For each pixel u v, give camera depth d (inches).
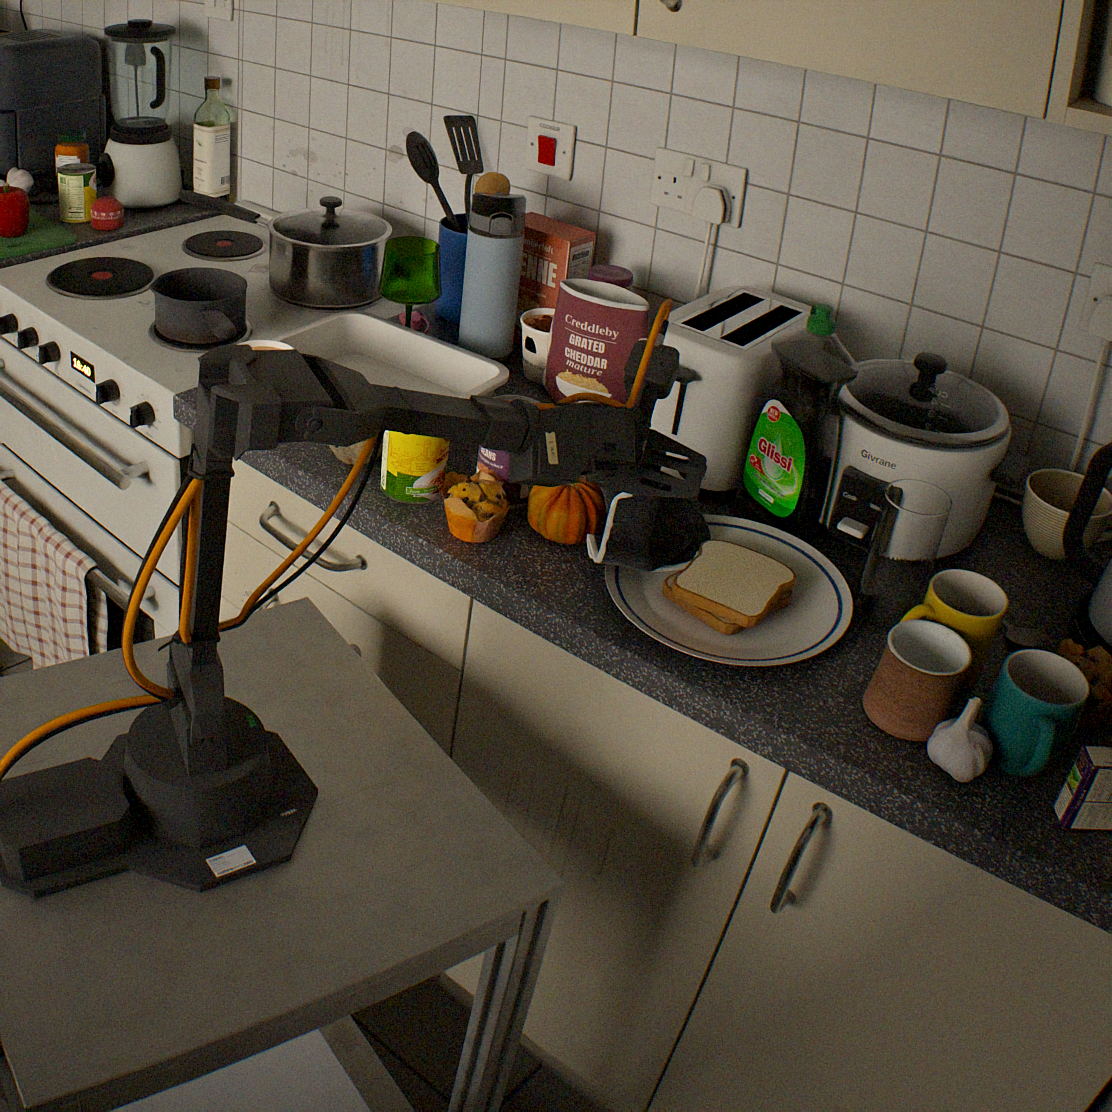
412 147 68.07
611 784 41.75
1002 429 41.12
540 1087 50.41
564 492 44.77
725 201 57.07
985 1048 29.72
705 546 42.61
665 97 59.71
